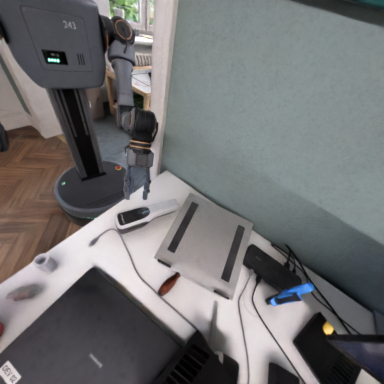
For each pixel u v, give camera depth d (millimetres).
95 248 501
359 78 342
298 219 592
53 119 1695
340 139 410
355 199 460
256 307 498
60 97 802
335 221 523
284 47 381
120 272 475
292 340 464
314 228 576
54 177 1453
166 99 632
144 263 506
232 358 373
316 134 433
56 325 364
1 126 538
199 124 617
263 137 512
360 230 495
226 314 468
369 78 335
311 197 525
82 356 344
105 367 341
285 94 425
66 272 446
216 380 325
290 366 426
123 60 672
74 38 567
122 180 1282
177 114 649
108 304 408
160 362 364
